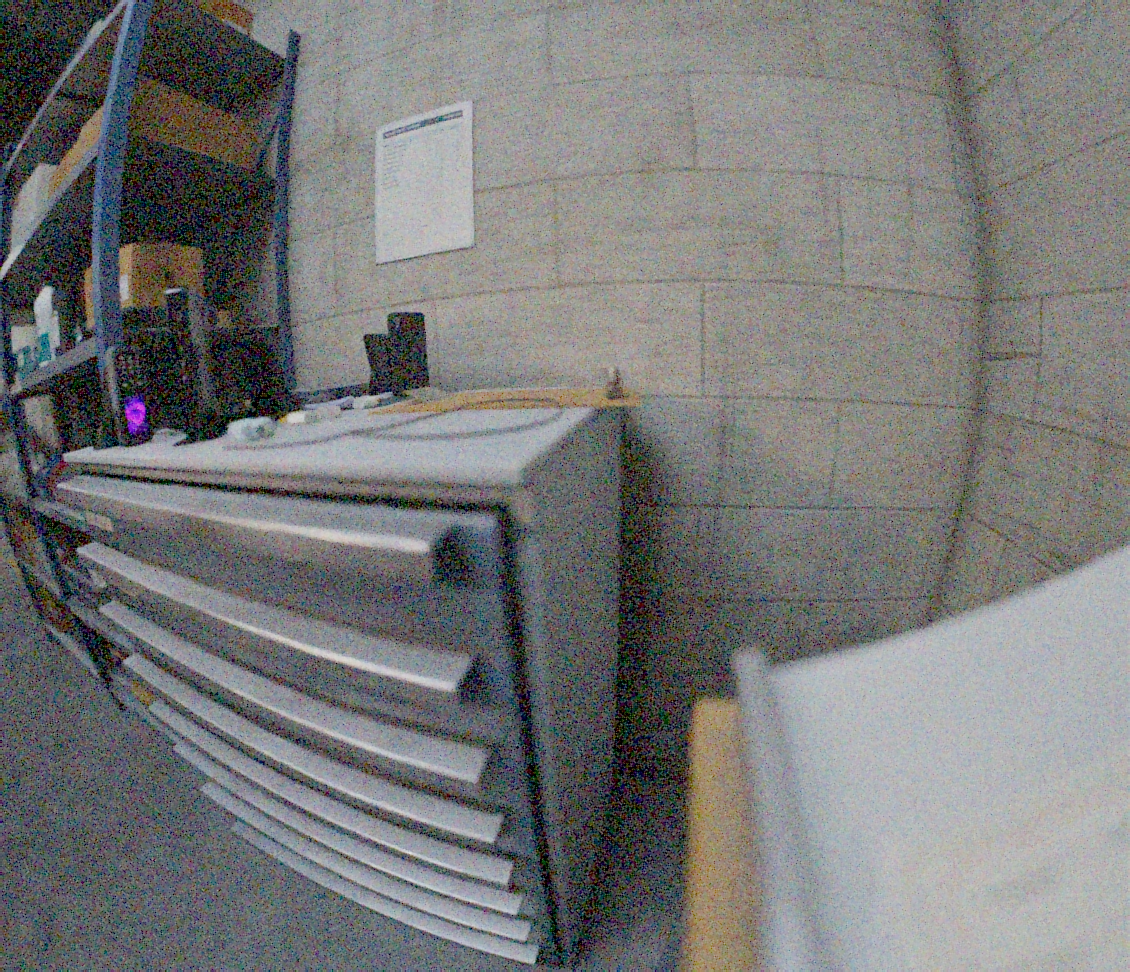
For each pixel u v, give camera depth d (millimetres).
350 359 853
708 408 716
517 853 343
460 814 315
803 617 770
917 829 71
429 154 697
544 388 748
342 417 490
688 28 532
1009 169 392
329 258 804
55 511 689
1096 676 71
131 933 352
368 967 472
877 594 721
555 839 347
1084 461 340
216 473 319
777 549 749
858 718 117
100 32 317
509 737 288
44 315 608
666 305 688
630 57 574
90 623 802
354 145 724
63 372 617
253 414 509
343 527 239
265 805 439
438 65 643
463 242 731
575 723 401
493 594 253
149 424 428
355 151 728
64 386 1084
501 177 687
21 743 660
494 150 675
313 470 261
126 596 427
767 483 724
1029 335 434
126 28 302
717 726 163
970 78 396
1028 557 442
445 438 311
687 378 712
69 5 410
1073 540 353
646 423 748
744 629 806
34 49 552
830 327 630
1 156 955
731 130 578
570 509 347
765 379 680
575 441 361
